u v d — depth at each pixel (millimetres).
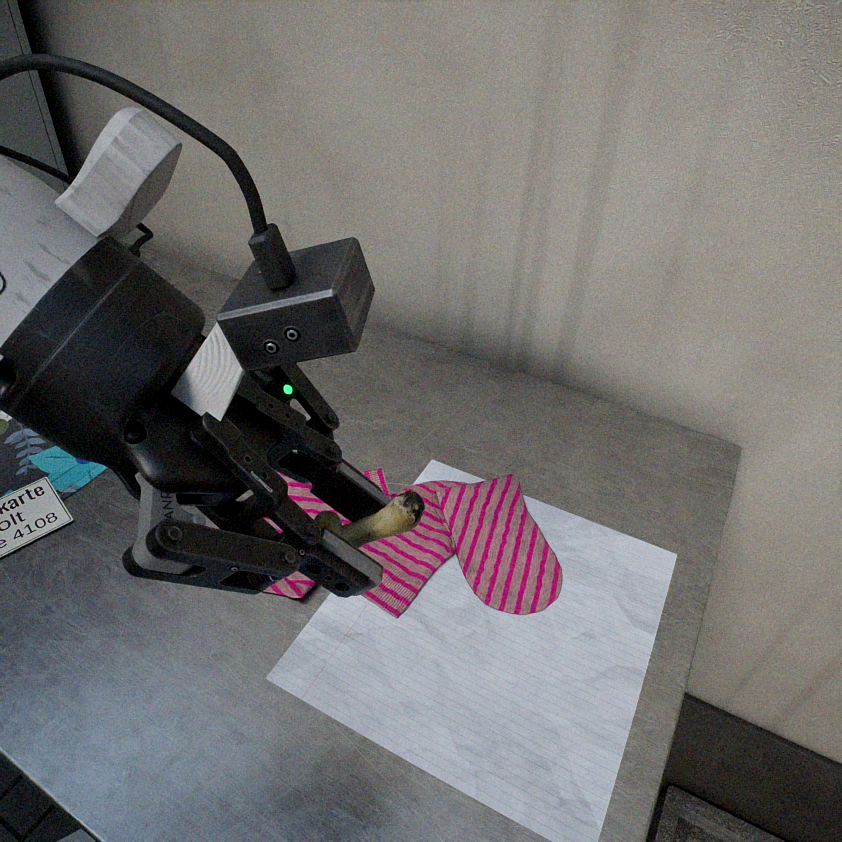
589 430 672
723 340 637
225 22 715
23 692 430
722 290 609
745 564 784
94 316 198
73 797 379
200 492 228
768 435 670
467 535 543
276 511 242
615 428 676
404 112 670
